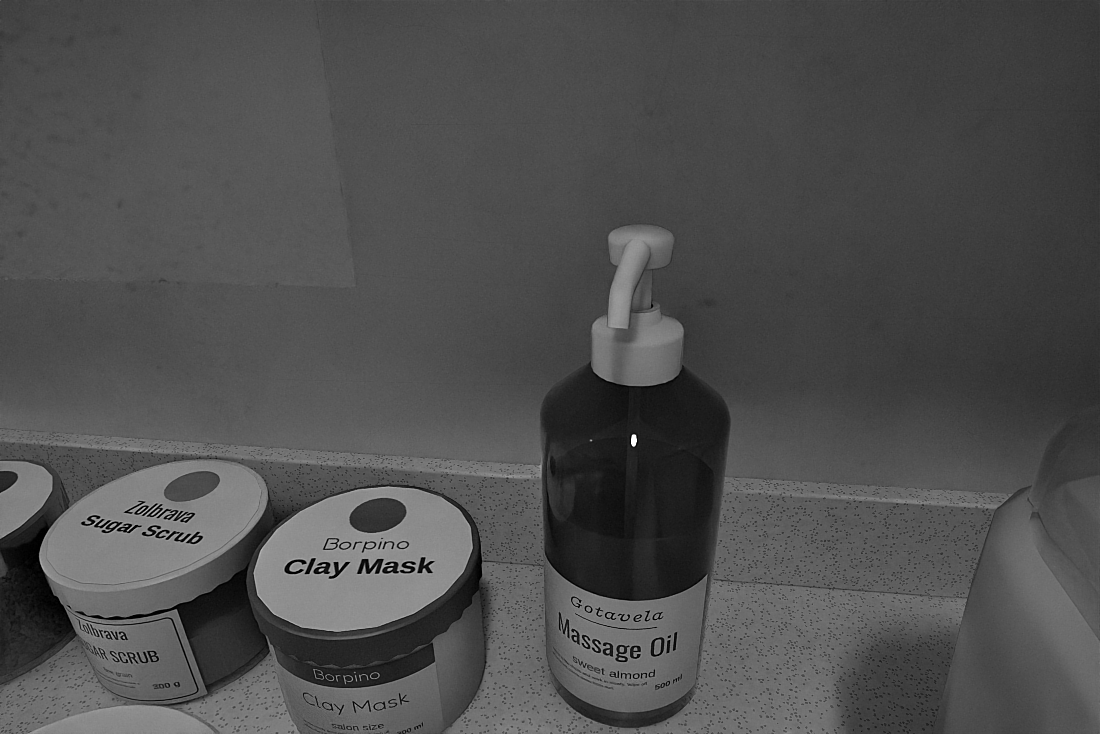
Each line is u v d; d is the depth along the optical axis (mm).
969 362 313
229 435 392
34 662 328
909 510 335
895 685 309
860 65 267
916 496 336
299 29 290
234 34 295
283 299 348
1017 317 301
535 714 301
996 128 269
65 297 367
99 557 288
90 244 350
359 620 256
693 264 311
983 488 340
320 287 343
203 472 344
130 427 400
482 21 279
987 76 262
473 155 304
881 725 291
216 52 299
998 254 290
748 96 278
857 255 299
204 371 375
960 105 268
